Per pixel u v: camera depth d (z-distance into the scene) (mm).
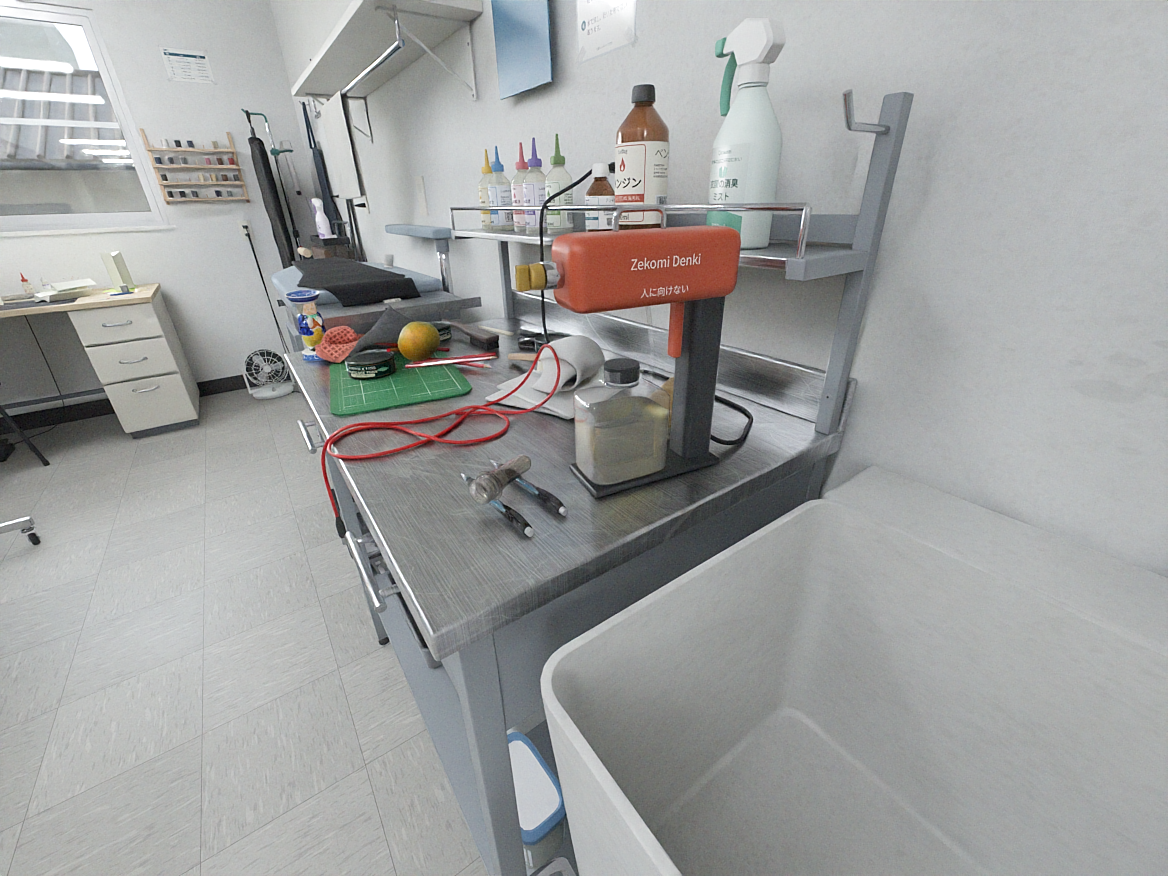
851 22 524
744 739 620
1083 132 410
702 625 479
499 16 991
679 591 438
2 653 1418
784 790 569
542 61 919
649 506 493
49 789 1080
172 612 1546
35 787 1084
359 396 789
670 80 732
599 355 763
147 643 1438
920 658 506
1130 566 441
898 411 591
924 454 580
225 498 2147
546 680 352
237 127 2964
